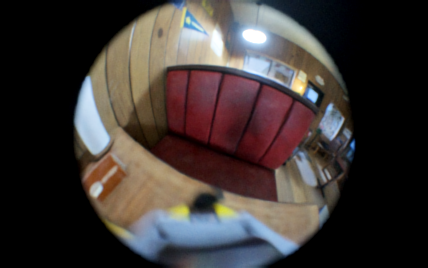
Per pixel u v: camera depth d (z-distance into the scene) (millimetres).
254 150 548
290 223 87
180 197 148
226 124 525
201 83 442
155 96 490
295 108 324
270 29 680
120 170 119
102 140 137
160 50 311
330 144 1324
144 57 252
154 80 416
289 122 374
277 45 975
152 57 298
